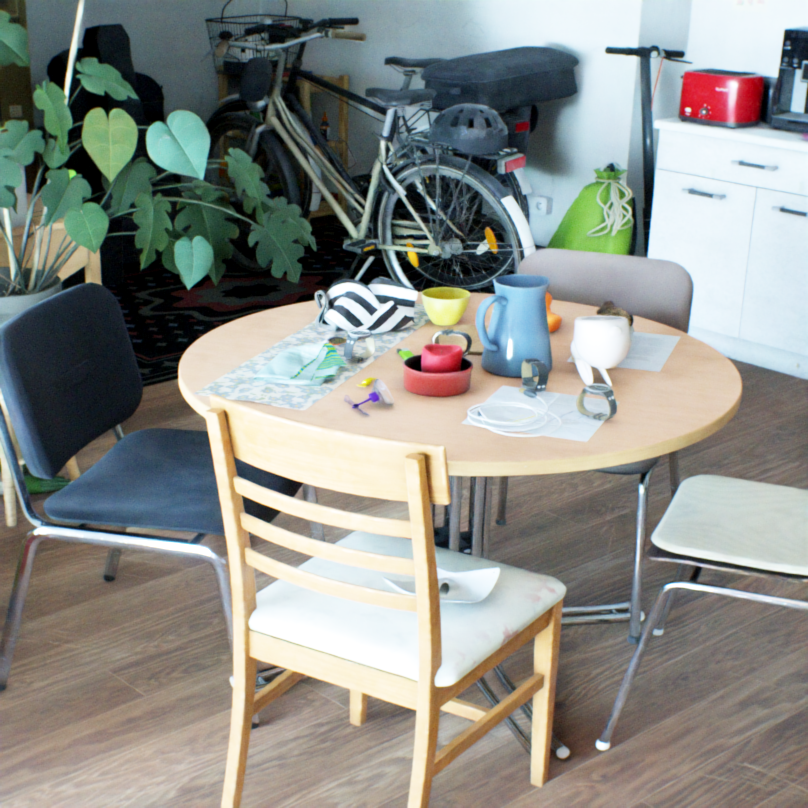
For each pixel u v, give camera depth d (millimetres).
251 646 2562
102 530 2974
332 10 6933
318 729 2999
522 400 2822
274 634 2527
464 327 3224
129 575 3624
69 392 3089
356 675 2461
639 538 3291
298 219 4169
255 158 6493
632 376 2964
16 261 3688
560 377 2951
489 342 2920
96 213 3629
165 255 4064
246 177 3929
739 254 5098
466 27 6366
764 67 5726
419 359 2912
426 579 2280
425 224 5516
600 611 3432
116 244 5971
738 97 4990
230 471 2399
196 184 3969
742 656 3304
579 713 3072
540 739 2788
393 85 6770
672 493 3680
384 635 2468
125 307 5743
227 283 6088
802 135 4867
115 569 3581
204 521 2889
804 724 3048
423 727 2403
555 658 2730
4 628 3063
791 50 4933
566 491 4148
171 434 3319
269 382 2875
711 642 3360
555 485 4187
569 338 3193
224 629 3379
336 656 2475
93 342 3192
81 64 3820
